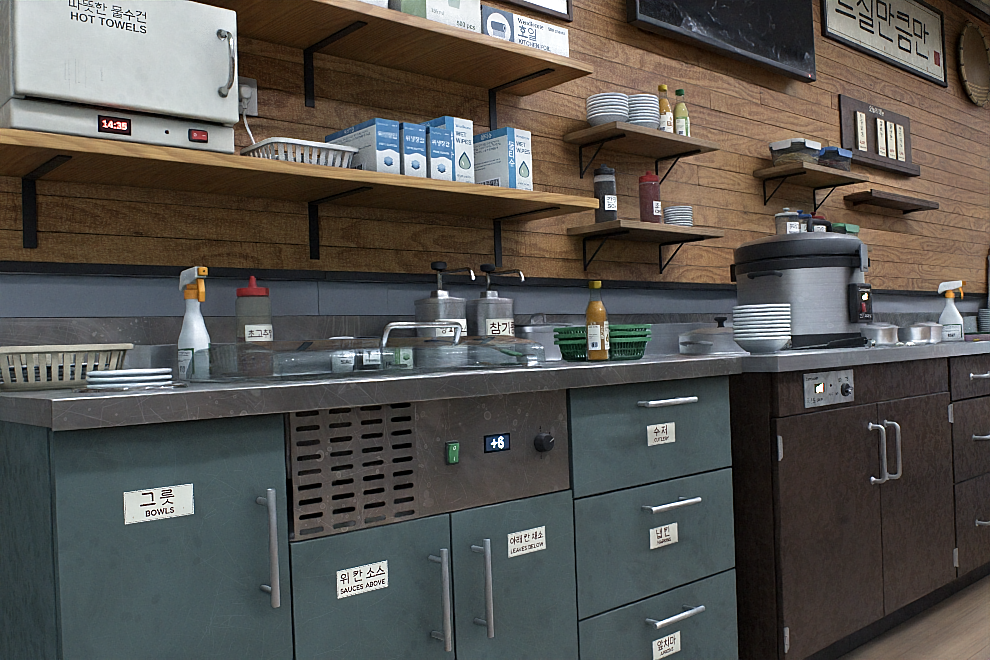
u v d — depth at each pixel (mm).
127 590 1176
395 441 1473
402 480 1480
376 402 1413
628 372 1824
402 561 1474
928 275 4426
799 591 2198
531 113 2605
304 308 2126
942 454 2801
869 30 4067
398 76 2290
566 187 2693
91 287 1801
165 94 1614
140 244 1837
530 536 1669
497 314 2257
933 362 2779
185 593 1229
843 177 3454
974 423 2987
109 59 1548
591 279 2757
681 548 1974
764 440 2174
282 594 1327
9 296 1698
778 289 2790
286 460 1390
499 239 2496
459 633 1549
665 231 2670
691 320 3146
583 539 1765
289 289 2101
